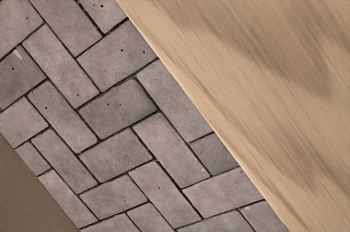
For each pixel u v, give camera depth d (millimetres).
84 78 1445
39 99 1561
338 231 235
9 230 55
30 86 1545
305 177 226
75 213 1799
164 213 1621
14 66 1526
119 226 1743
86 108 1505
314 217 236
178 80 224
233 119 224
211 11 200
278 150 223
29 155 1724
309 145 216
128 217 1702
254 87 211
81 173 1671
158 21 212
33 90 1553
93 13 1316
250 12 194
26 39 1453
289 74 202
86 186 1696
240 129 225
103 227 1780
